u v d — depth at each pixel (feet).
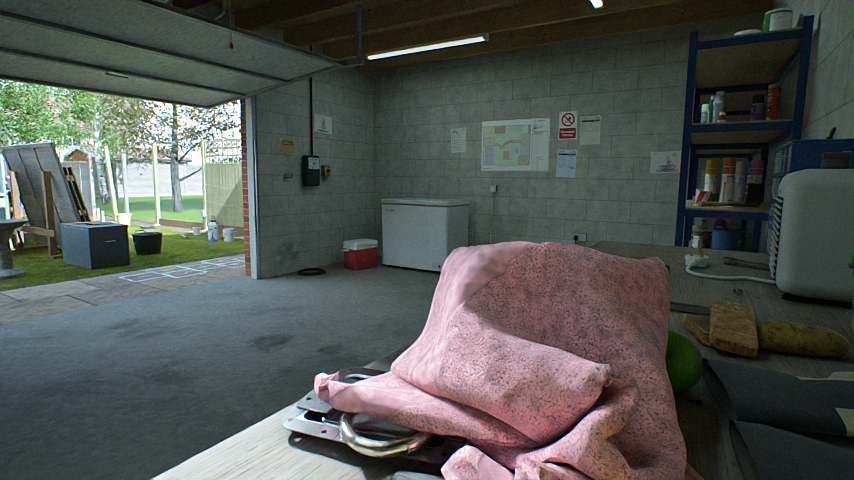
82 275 16.090
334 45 17.251
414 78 19.117
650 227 14.852
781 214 2.472
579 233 15.978
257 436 1.111
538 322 1.117
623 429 0.904
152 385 7.686
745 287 2.784
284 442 1.088
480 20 14.010
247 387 7.672
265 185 15.757
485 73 17.397
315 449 1.062
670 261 3.670
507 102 17.044
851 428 1.102
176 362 8.653
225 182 28.227
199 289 14.297
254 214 15.513
